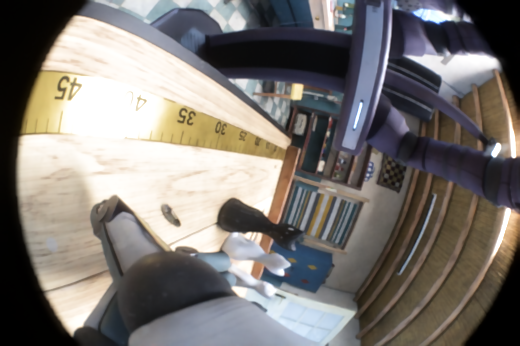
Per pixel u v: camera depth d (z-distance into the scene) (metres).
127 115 0.066
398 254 2.008
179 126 0.110
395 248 2.342
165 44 0.068
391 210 2.742
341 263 3.123
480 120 0.543
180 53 0.084
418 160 0.314
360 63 0.240
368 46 0.206
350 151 0.383
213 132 0.152
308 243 3.348
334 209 3.008
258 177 0.313
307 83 0.574
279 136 0.356
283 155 0.431
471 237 0.611
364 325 1.818
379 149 0.406
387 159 2.701
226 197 0.220
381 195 2.812
